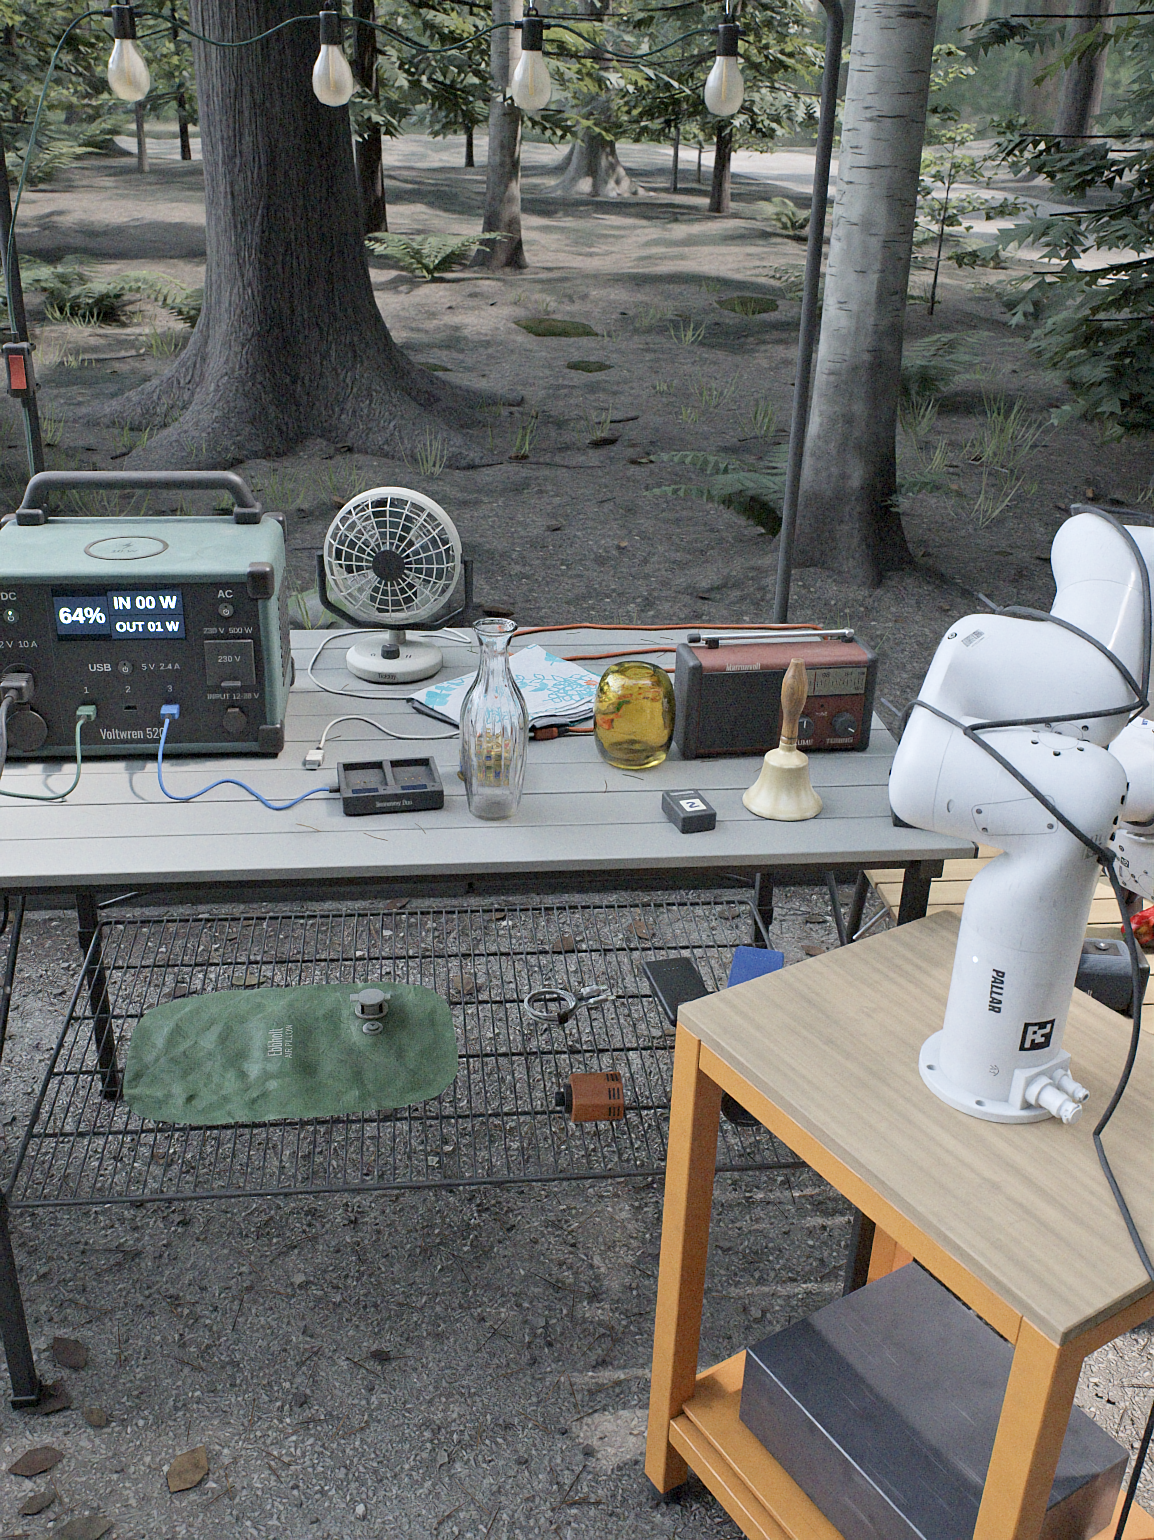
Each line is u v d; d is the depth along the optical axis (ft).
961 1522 4.181
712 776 5.115
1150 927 5.715
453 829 4.707
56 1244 6.212
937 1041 4.118
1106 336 16.557
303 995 6.206
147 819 4.717
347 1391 5.560
